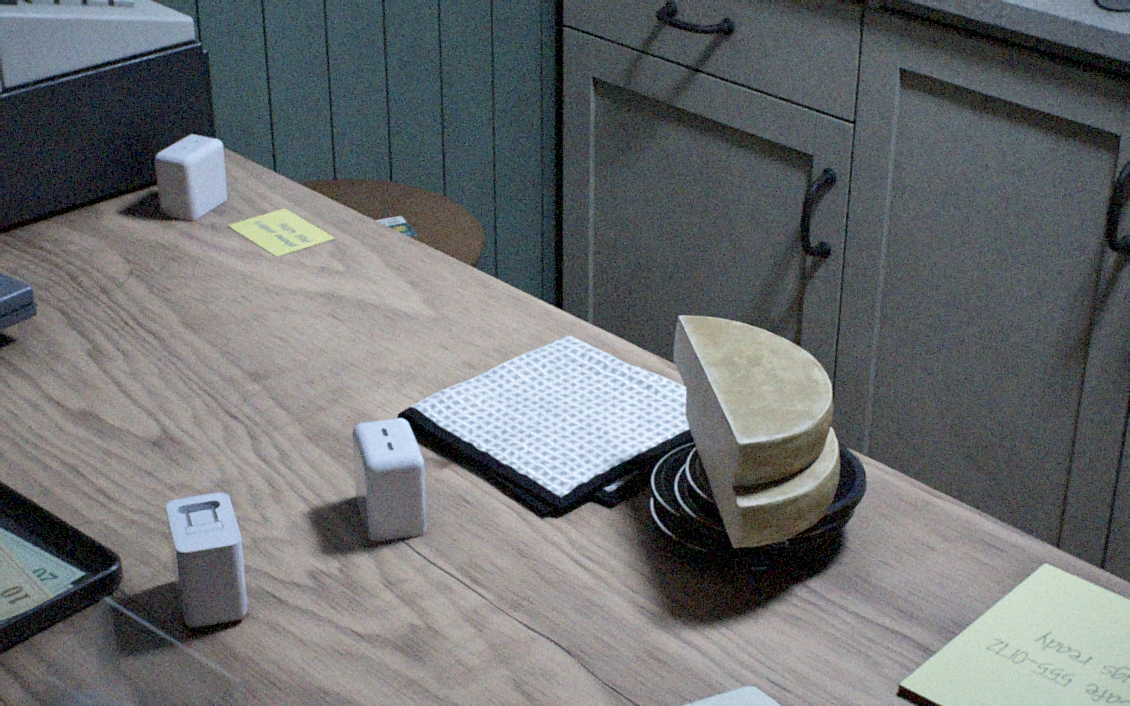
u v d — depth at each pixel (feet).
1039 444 7.019
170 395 3.815
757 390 3.235
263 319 4.117
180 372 3.901
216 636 3.097
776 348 3.379
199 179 4.568
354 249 4.442
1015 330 6.928
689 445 3.517
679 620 3.139
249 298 4.209
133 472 3.551
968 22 6.679
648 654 3.056
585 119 8.280
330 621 3.134
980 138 6.762
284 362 3.941
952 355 7.192
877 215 7.207
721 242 7.933
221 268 4.347
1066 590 3.191
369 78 7.629
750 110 7.524
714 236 7.952
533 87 8.307
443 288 4.257
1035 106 6.513
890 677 3.005
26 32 4.375
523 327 4.086
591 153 8.335
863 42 6.983
